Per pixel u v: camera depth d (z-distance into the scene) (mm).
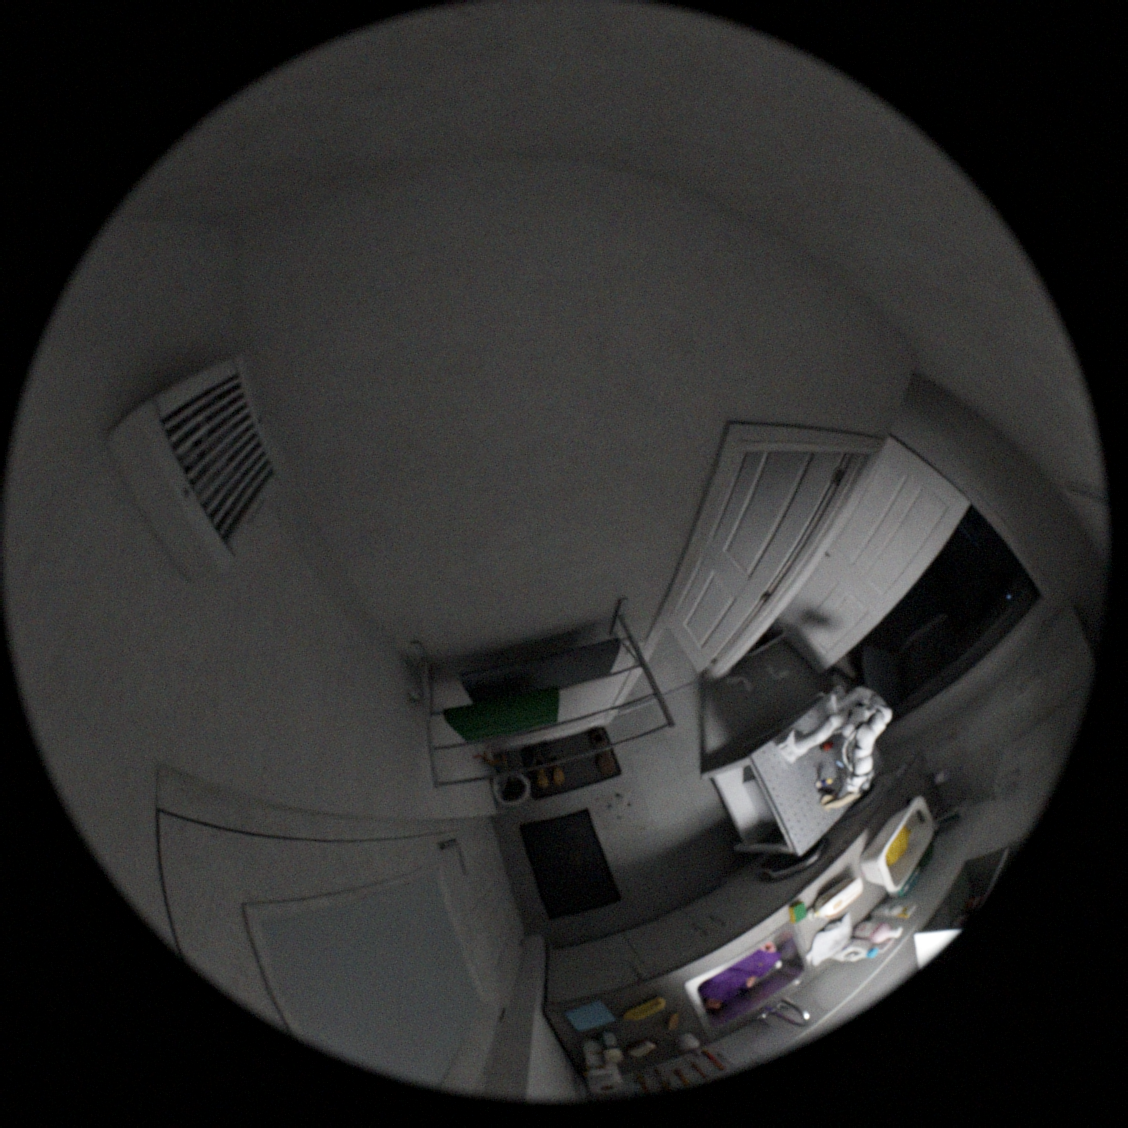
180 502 118
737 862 1133
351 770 351
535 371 407
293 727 264
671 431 537
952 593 2524
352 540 503
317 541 449
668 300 365
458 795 840
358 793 338
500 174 196
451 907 499
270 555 309
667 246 302
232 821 137
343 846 310
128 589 83
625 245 297
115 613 65
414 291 284
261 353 249
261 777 172
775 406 549
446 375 376
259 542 287
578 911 1015
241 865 103
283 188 91
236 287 165
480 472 496
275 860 158
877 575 1474
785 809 910
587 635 966
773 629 2301
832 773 972
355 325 286
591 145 151
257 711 212
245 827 150
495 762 1411
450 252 261
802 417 588
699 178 186
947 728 673
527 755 1812
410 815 466
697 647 2189
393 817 400
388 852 427
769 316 398
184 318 103
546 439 488
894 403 636
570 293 338
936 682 1197
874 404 616
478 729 780
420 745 695
